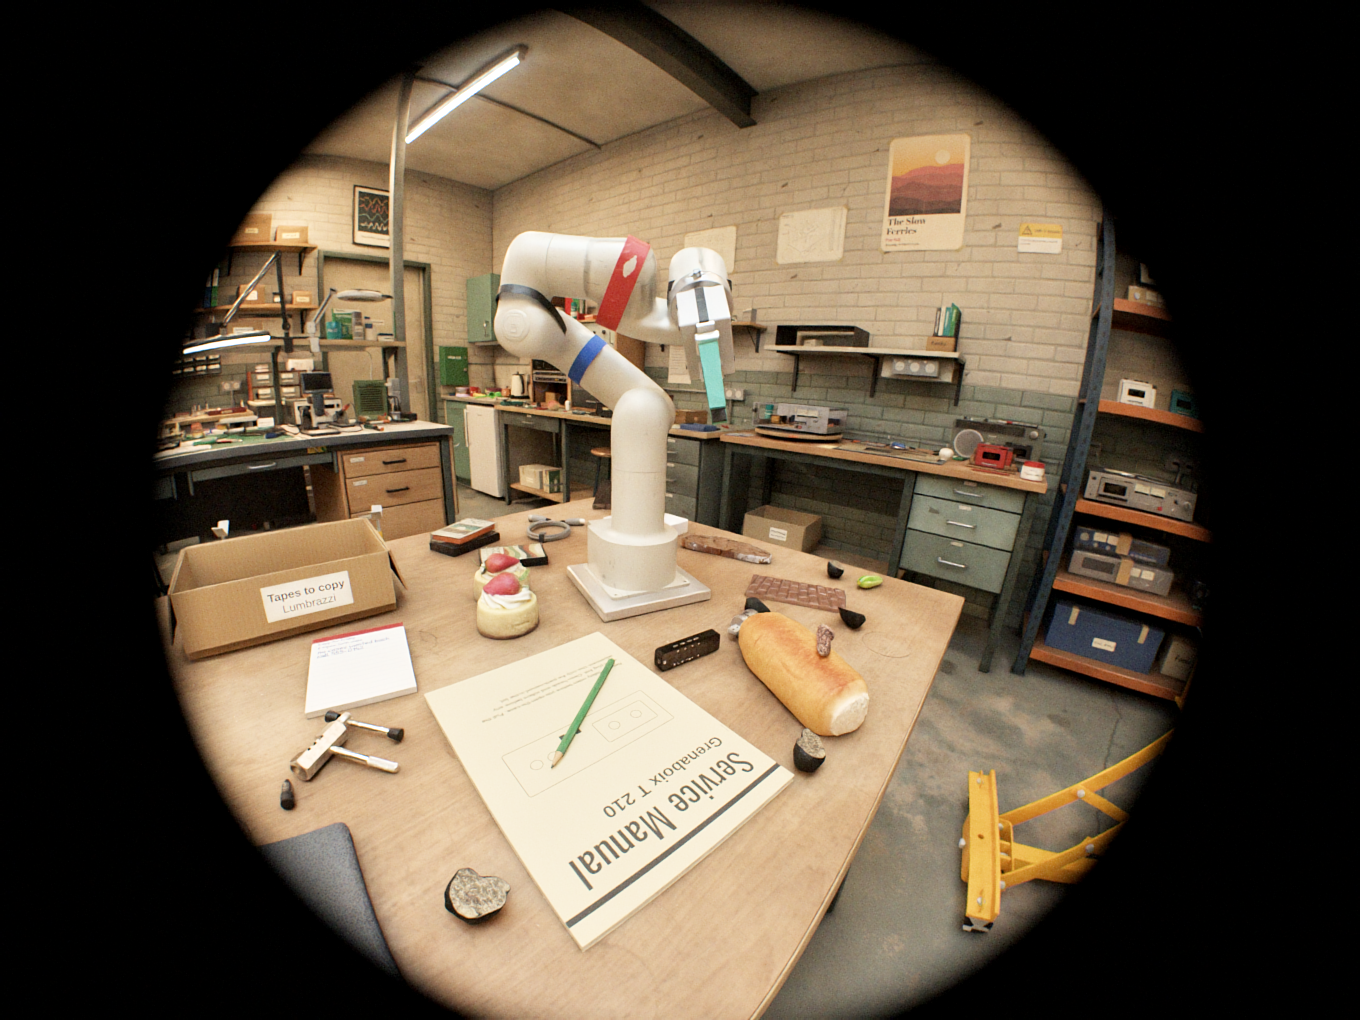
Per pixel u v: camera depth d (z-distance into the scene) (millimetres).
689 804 346
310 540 658
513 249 566
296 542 644
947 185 2058
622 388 726
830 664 453
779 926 263
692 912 270
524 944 242
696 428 2572
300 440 1702
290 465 1718
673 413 701
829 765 397
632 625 614
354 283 3604
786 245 2643
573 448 4228
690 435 2594
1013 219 1927
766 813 347
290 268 3121
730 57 2163
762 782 370
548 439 4344
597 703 454
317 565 527
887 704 481
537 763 375
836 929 923
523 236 566
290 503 2264
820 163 2414
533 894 274
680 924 263
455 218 4048
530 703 446
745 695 488
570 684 479
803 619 656
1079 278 1818
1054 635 1845
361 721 389
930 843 1134
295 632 526
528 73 2322
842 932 915
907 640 611
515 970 226
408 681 457
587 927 252
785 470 2969
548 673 495
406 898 257
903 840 1147
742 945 251
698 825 328
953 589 2476
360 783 339
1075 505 1664
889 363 2269
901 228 2247
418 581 699
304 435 1813
